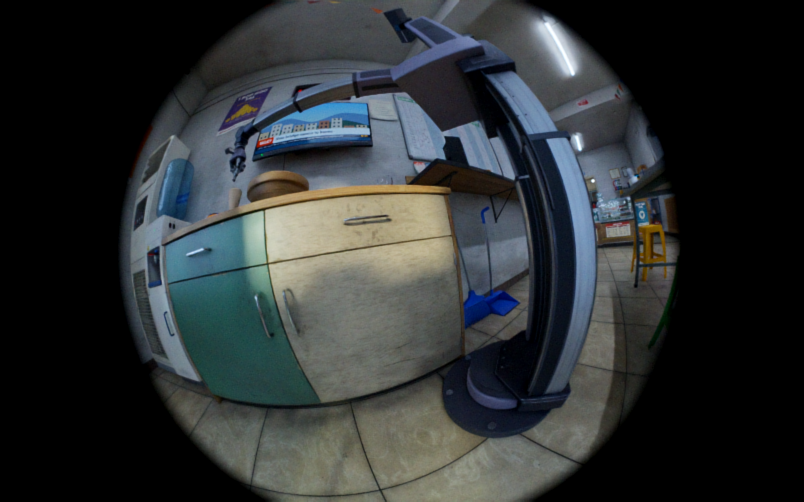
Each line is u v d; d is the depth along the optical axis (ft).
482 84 0.704
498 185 3.401
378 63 3.193
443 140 3.782
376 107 3.097
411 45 2.375
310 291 1.292
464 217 3.890
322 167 2.633
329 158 2.684
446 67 0.688
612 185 4.544
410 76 0.824
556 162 0.511
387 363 1.522
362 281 1.484
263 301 1.093
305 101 1.140
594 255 0.431
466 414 0.917
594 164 5.996
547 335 0.654
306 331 1.240
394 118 3.203
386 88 1.274
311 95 1.083
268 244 1.149
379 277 1.548
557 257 0.605
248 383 0.819
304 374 1.174
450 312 1.859
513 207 5.053
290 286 1.220
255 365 0.932
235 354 0.836
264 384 0.922
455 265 1.909
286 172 1.353
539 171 0.598
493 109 1.010
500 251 4.471
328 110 2.232
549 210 0.606
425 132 3.559
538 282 1.260
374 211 1.558
